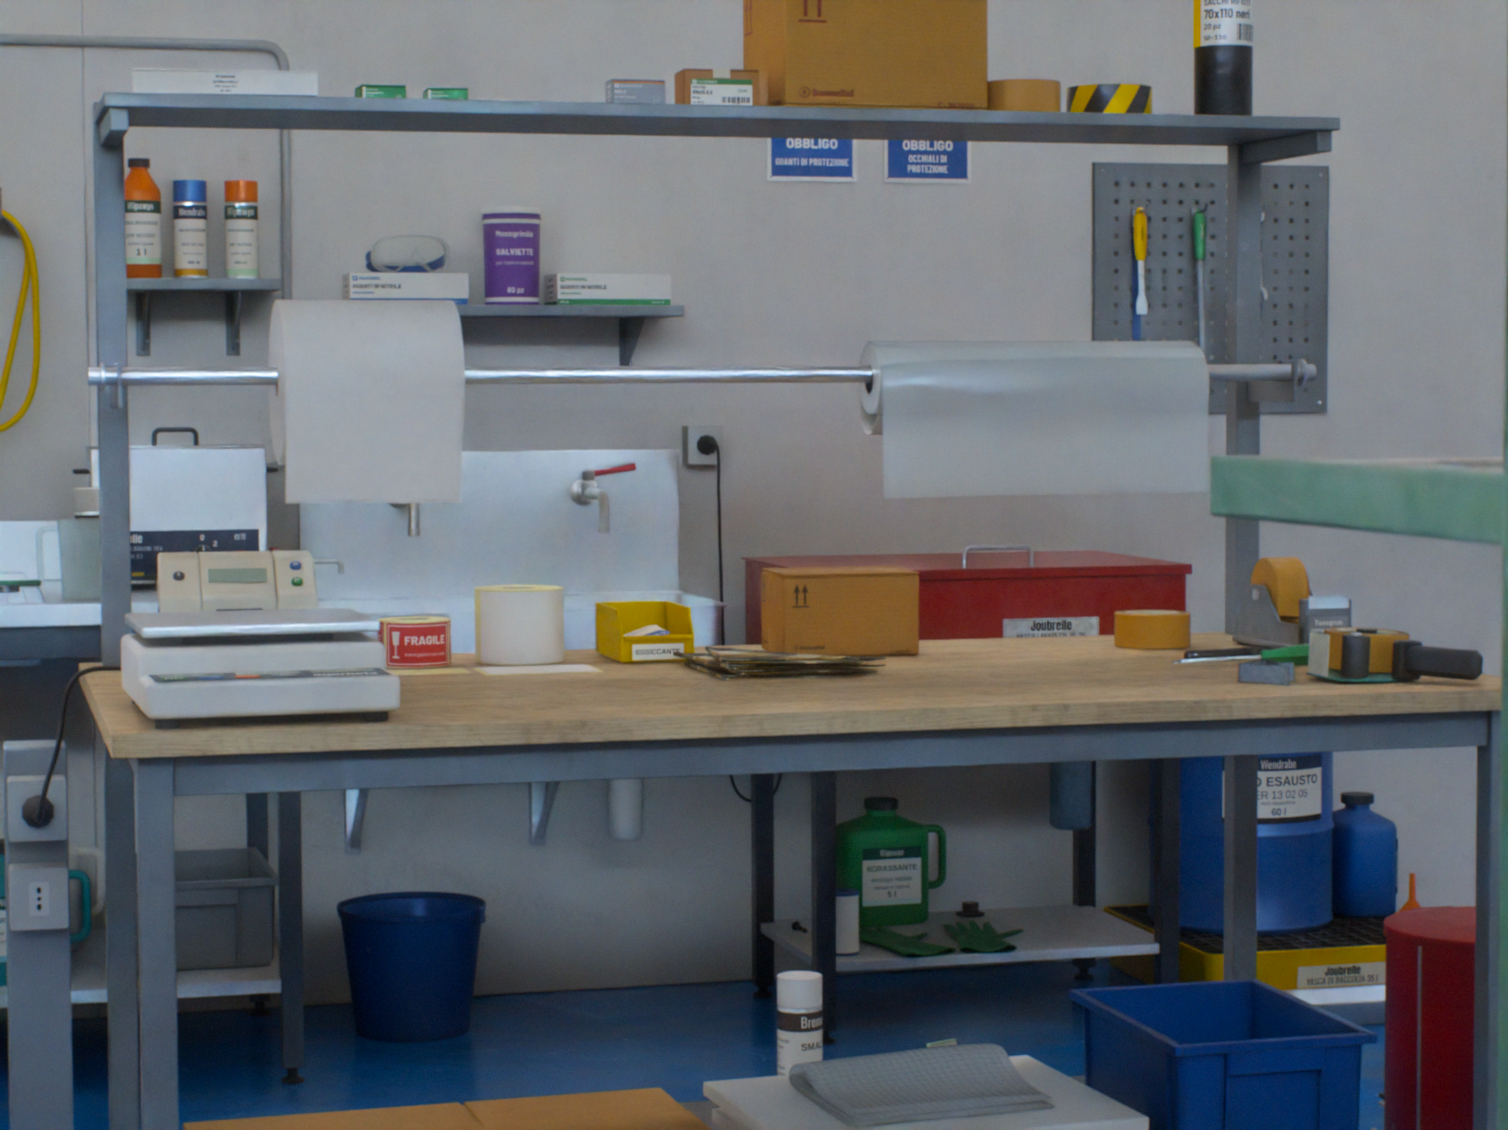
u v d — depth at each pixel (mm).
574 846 6391
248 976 5583
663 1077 5605
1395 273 6810
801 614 4273
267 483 6183
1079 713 3674
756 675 3986
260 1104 5407
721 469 6429
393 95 4036
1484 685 3855
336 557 6222
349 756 3484
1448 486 1047
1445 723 3844
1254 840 4648
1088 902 6497
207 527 5771
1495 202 6865
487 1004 6270
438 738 3471
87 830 6127
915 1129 3977
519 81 6272
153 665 3492
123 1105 4224
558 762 3548
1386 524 1093
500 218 6126
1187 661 4129
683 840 6452
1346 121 6759
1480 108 6842
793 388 6461
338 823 6259
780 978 4401
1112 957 6631
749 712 3573
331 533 6217
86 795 6123
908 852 6270
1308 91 6731
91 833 6130
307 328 4006
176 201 5995
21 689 6078
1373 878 6508
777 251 6435
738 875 6488
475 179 6260
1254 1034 4489
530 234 6145
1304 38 6722
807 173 6439
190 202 5983
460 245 6259
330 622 3565
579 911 6402
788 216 6437
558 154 6302
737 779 6476
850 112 4138
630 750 3570
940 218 6525
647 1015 6155
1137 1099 4229
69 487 6081
